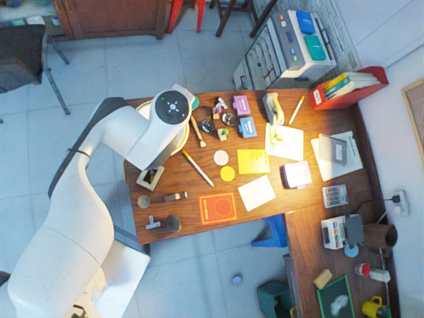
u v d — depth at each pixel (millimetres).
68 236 315
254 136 1138
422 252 992
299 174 1133
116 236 1593
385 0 986
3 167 1484
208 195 1037
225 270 1723
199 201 1023
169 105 468
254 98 1190
